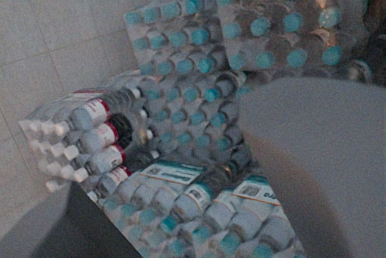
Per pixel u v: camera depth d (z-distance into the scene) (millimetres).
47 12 1093
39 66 1084
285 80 77
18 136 1047
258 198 668
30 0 1051
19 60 1037
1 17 991
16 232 74
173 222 707
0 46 994
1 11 990
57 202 77
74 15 1165
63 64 1145
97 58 1244
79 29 1182
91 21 1216
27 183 1077
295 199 55
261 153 58
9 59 1015
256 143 57
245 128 60
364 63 673
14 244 66
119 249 87
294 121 52
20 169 1058
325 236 51
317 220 50
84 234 70
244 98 79
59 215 66
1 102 1005
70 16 1154
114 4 1286
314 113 52
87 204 88
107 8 1263
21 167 1060
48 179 1129
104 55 1266
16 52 1029
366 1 624
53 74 1121
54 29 1114
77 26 1176
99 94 924
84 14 1193
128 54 1350
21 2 1031
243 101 77
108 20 1270
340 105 50
